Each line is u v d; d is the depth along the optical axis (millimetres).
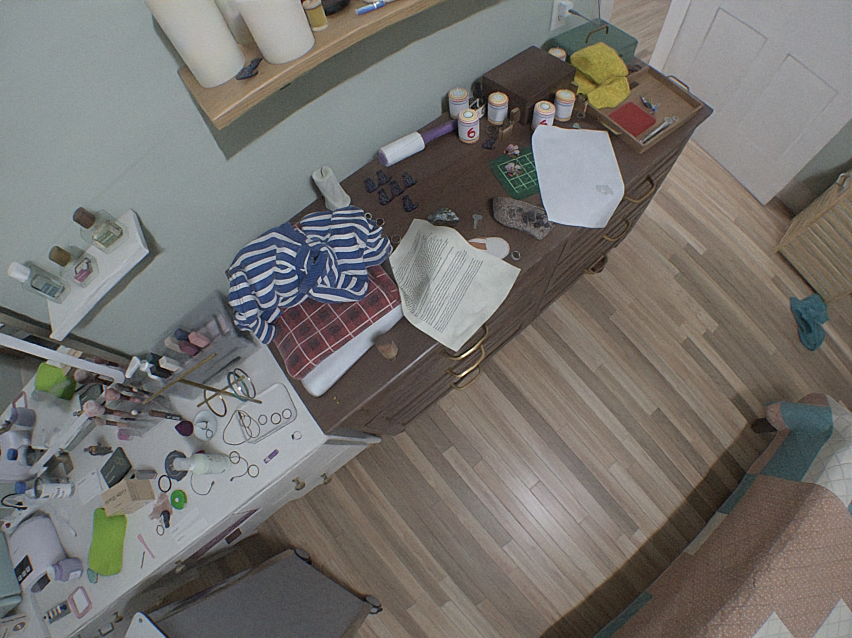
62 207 489
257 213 832
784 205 1642
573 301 1618
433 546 1361
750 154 1548
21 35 285
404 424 1344
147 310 794
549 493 1377
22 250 475
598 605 1200
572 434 1441
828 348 1368
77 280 519
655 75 905
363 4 459
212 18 359
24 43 294
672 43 1555
